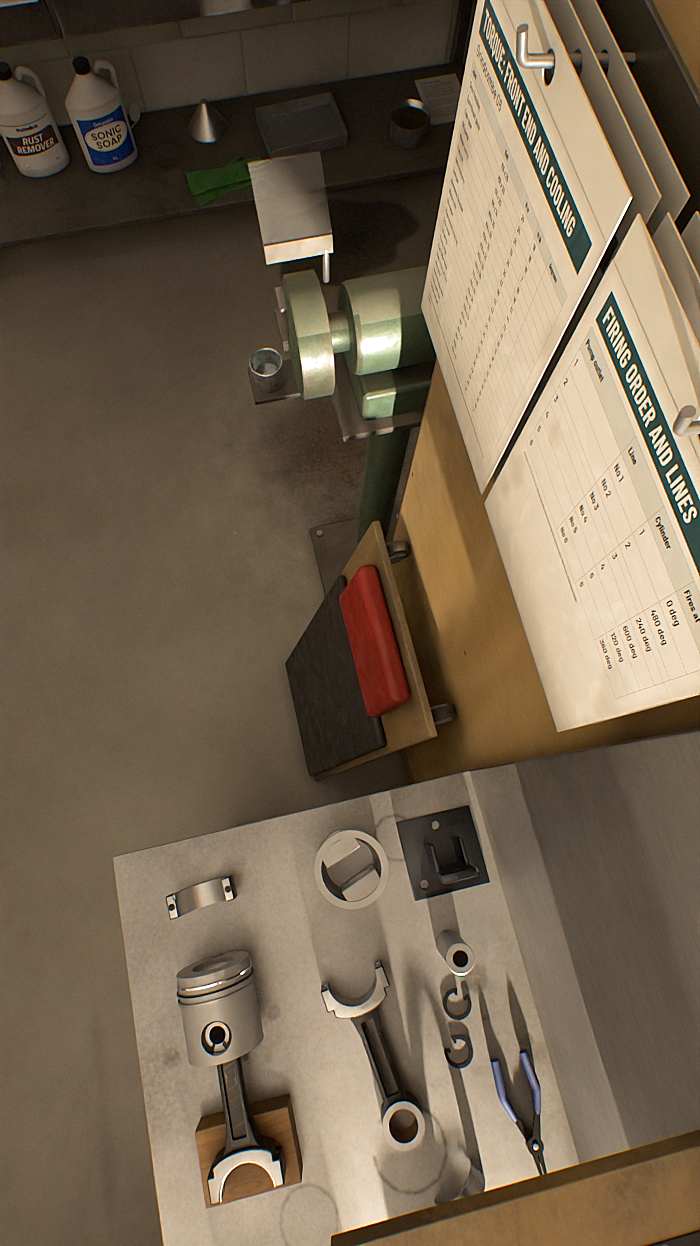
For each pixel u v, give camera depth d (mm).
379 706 1062
